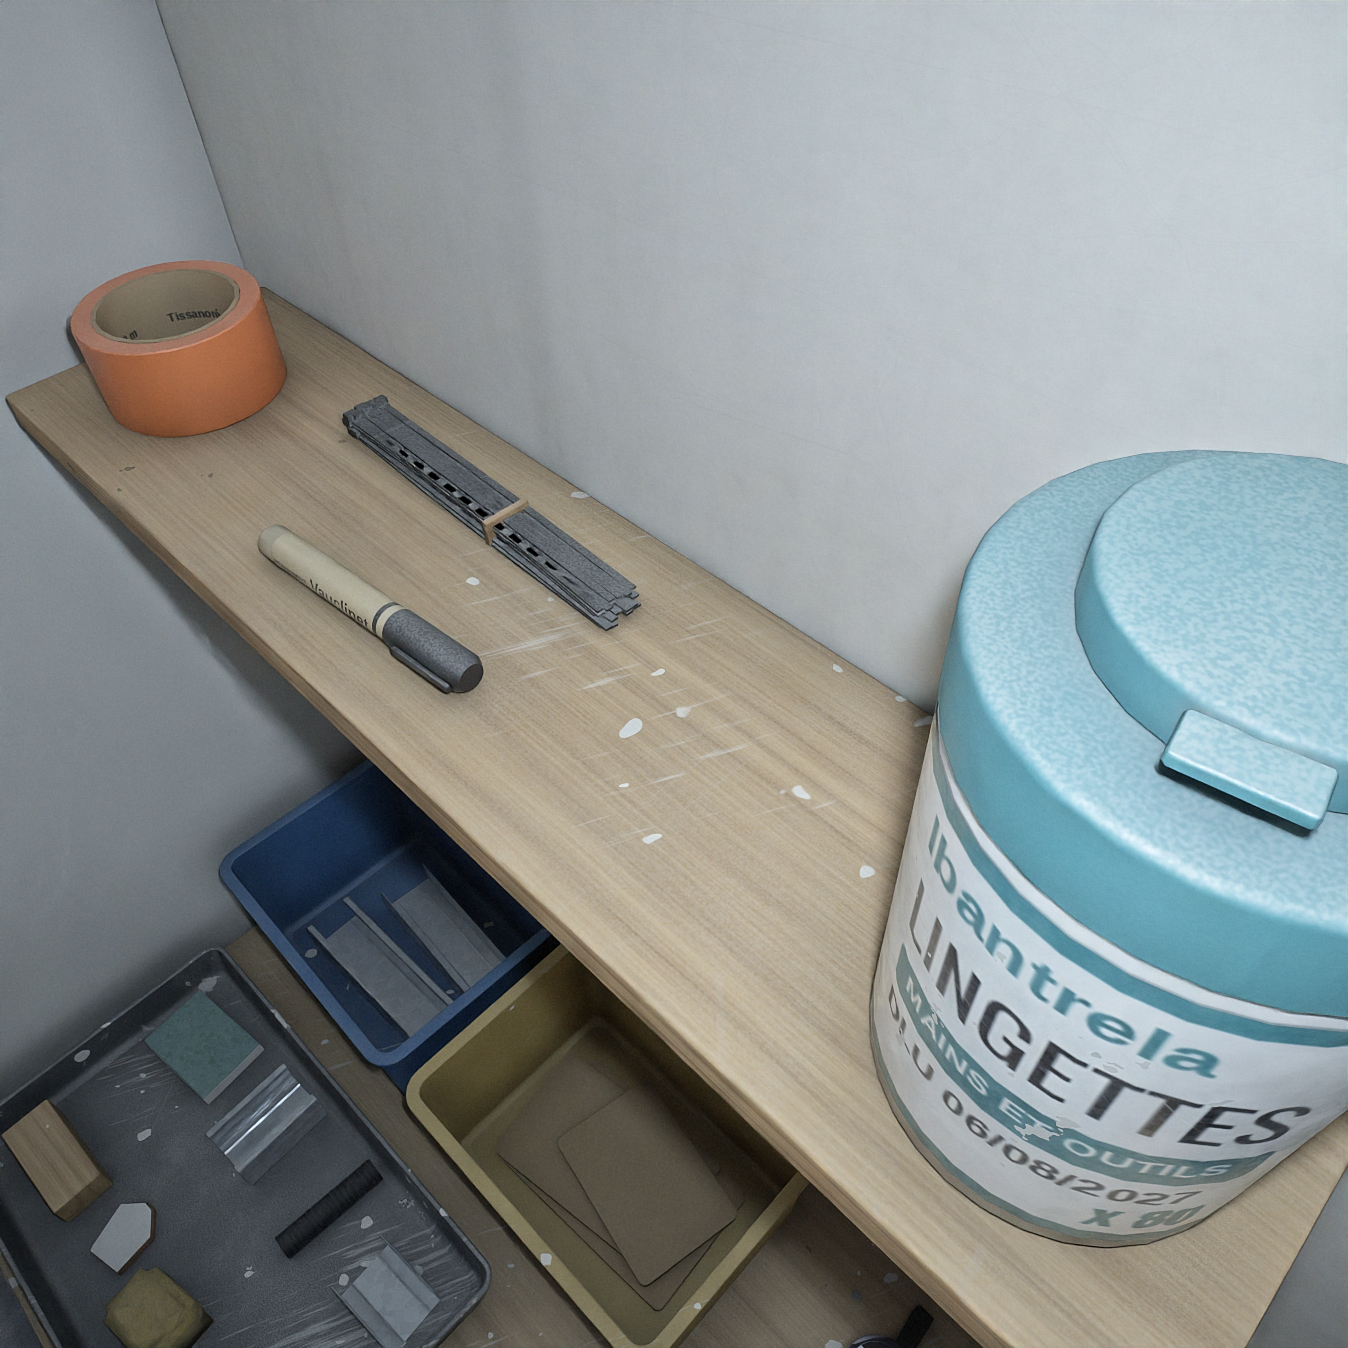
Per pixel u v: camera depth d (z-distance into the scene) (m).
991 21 0.270
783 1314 0.802
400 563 0.501
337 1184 0.868
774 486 0.432
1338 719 0.172
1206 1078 0.209
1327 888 0.168
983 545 0.224
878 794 0.407
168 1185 0.870
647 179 0.388
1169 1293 0.294
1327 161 0.235
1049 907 0.202
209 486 0.543
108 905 0.895
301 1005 0.975
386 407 0.567
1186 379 0.284
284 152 0.572
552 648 0.462
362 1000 0.972
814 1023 0.348
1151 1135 0.234
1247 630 0.185
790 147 0.335
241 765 0.921
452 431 0.569
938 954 0.252
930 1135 0.303
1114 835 0.177
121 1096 0.920
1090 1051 0.220
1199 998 0.190
